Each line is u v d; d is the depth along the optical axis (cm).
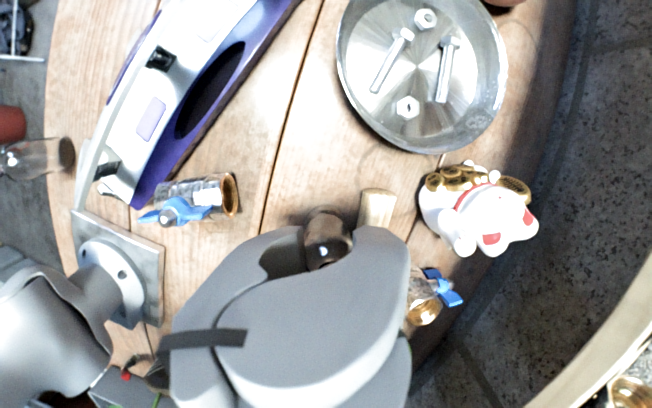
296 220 21.9
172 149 16.8
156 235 21.2
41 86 73.8
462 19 14.9
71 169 17.6
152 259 20.5
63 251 20.7
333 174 20.8
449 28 15.9
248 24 14.2
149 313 23.1
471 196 15.9
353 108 19.0
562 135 19.8
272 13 14.1
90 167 9.3
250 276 7.6
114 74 15.4
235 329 5.0
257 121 18.6
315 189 21.1
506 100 19.5
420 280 20.7
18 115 71.7
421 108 18.2
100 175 14.7
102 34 13.7
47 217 100.6
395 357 5.4
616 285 11.3
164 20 7.4
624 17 10.4
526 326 19.2
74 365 10.7
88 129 16.6
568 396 6.5
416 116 18.4
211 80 16.3
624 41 11.0
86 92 15.3
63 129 16.0
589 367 6.2
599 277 13.1
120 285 19.0
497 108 15.8
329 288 6.8
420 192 20.4
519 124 20.5
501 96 15.5
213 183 16.6
